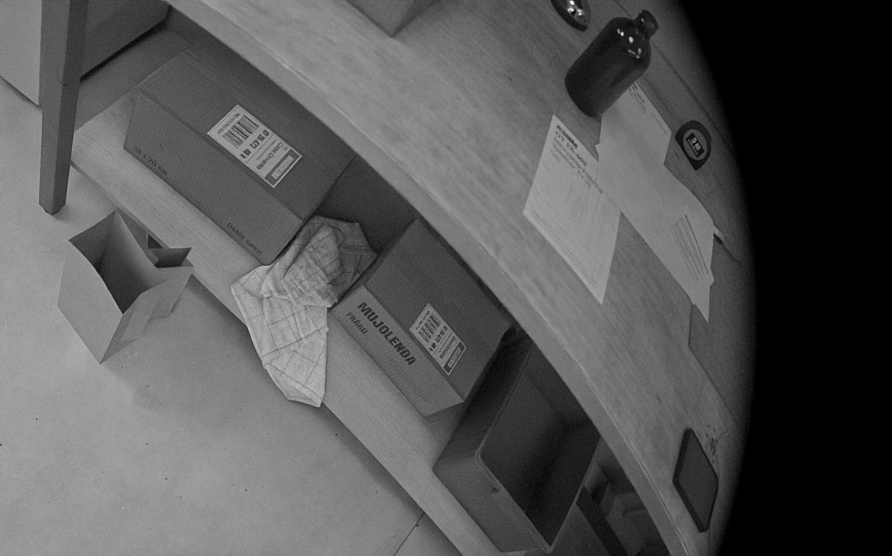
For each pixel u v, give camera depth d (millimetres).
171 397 1334
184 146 1150
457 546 1063
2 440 1300
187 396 1335
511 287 511
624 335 490
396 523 1244
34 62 1349
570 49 634
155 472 1284
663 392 468
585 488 1199
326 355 1166
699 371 477
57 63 975
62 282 1260
